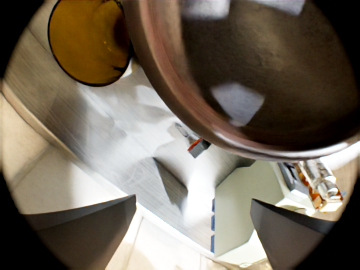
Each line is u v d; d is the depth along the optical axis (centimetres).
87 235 5.1
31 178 14.2
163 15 11.8
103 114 23.9
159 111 23.3
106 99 23.4
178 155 27.3
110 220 6.4
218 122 14.1
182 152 26.8
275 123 15.7
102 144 21.1
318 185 17.8
